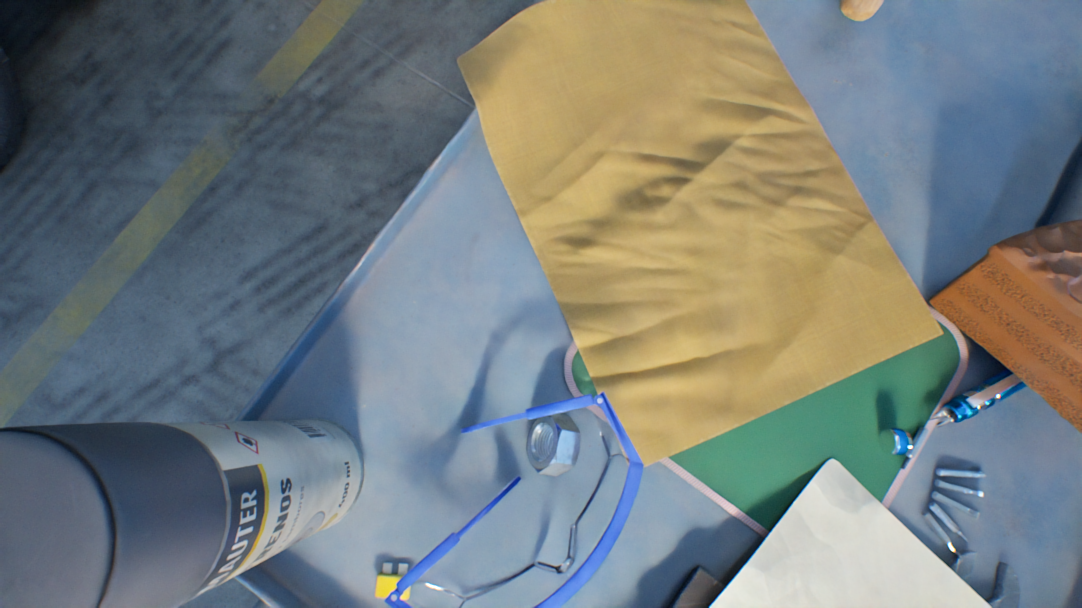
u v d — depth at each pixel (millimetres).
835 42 384
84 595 130
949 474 320
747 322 340
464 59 375
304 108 1345
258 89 1356
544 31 367
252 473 204
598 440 330
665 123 371
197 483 170
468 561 316
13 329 1235
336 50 1378
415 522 320
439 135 1330
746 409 329
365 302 347
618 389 332
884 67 380
